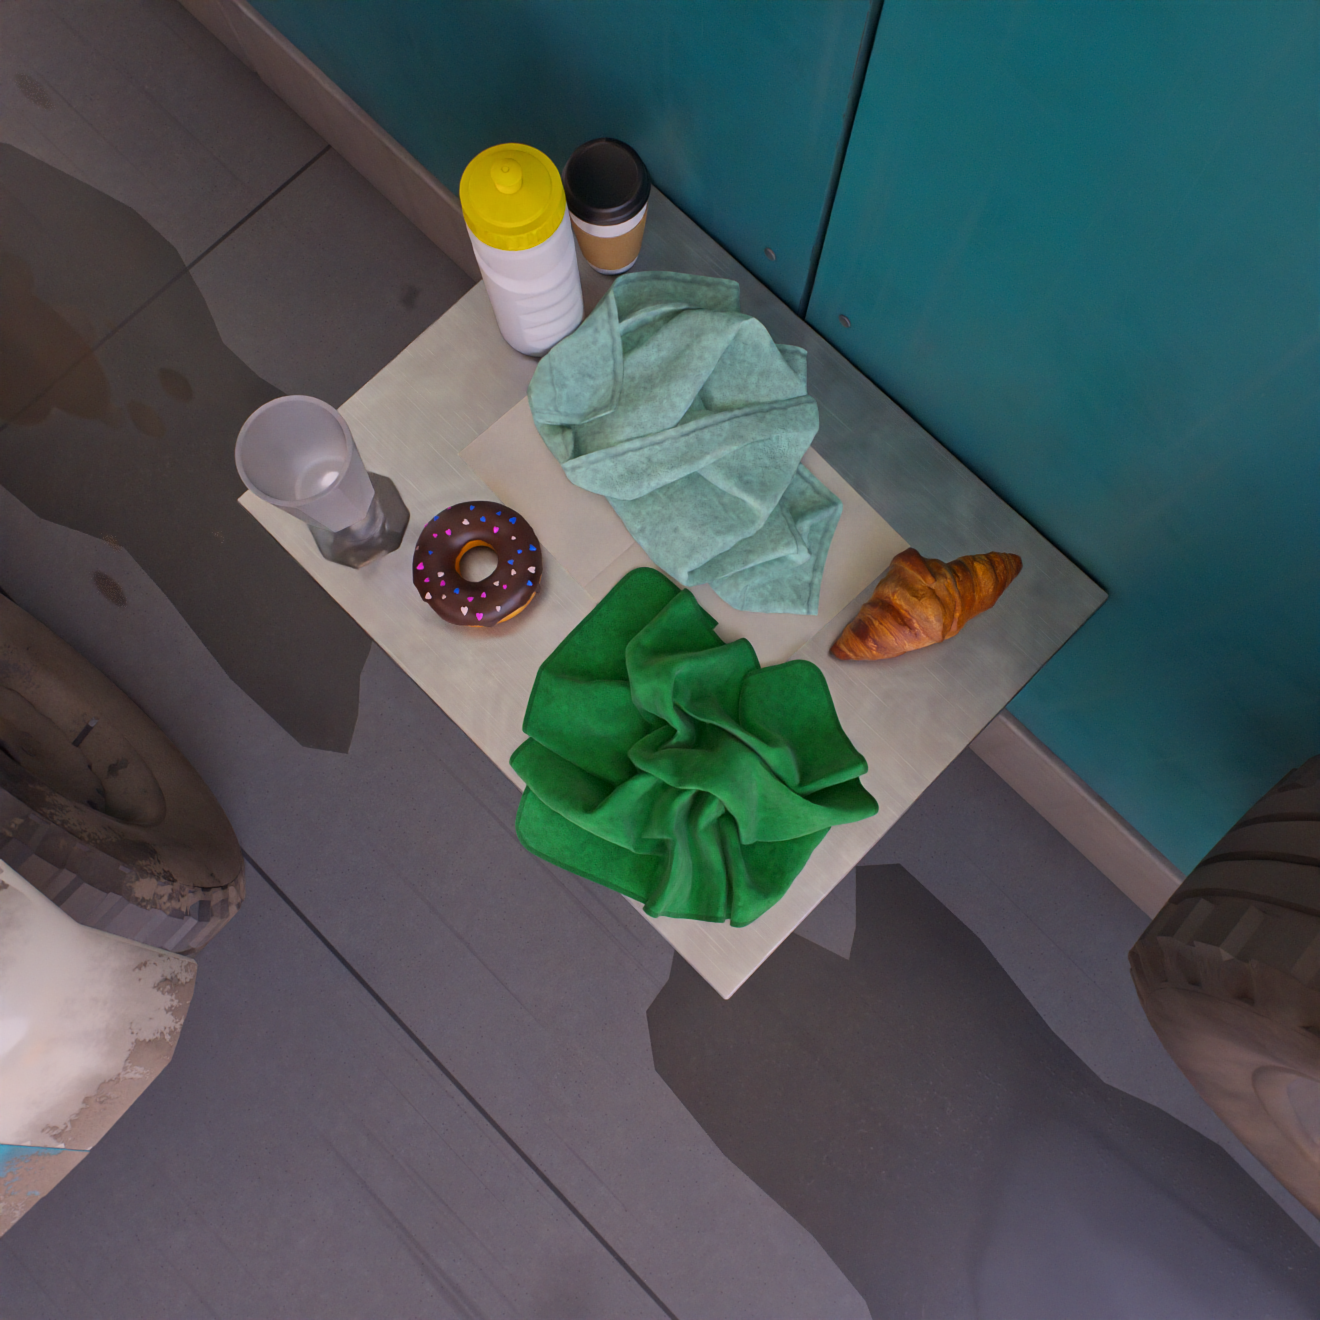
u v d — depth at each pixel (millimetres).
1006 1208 1349
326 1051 1385
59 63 1641
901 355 828
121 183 1605
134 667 1475
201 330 1562
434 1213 1351
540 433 873
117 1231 1348
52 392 1546
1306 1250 1340
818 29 621
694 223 913
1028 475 819
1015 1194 1352
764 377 861
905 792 827
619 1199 1353
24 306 1570
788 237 823
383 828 1436
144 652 1479
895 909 1415
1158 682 914
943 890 1419
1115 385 660
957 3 531
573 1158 1362
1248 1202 1350
